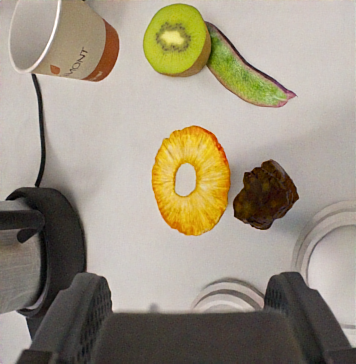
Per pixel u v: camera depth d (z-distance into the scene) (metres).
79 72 0.306
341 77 0.218
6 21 0.465
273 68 0.246
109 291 0.130
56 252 0.310
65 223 0.330
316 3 0.227
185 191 0.286
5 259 0.273
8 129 0.444
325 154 0.225
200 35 0.240
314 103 0.229
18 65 0.282
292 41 0.238
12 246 0.282
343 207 0.209
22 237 0.285
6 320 0.445
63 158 0.373
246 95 0.251
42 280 0.311
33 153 0.407
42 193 0.338
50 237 0.310
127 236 0.319
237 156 0.261
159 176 0.296
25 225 0.254
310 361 0.080
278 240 0.242
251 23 0.255
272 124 0.246
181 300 0.286
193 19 0.244
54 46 0.258
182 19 0.249
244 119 0.258
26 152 0.416
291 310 0.098
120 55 0.330
